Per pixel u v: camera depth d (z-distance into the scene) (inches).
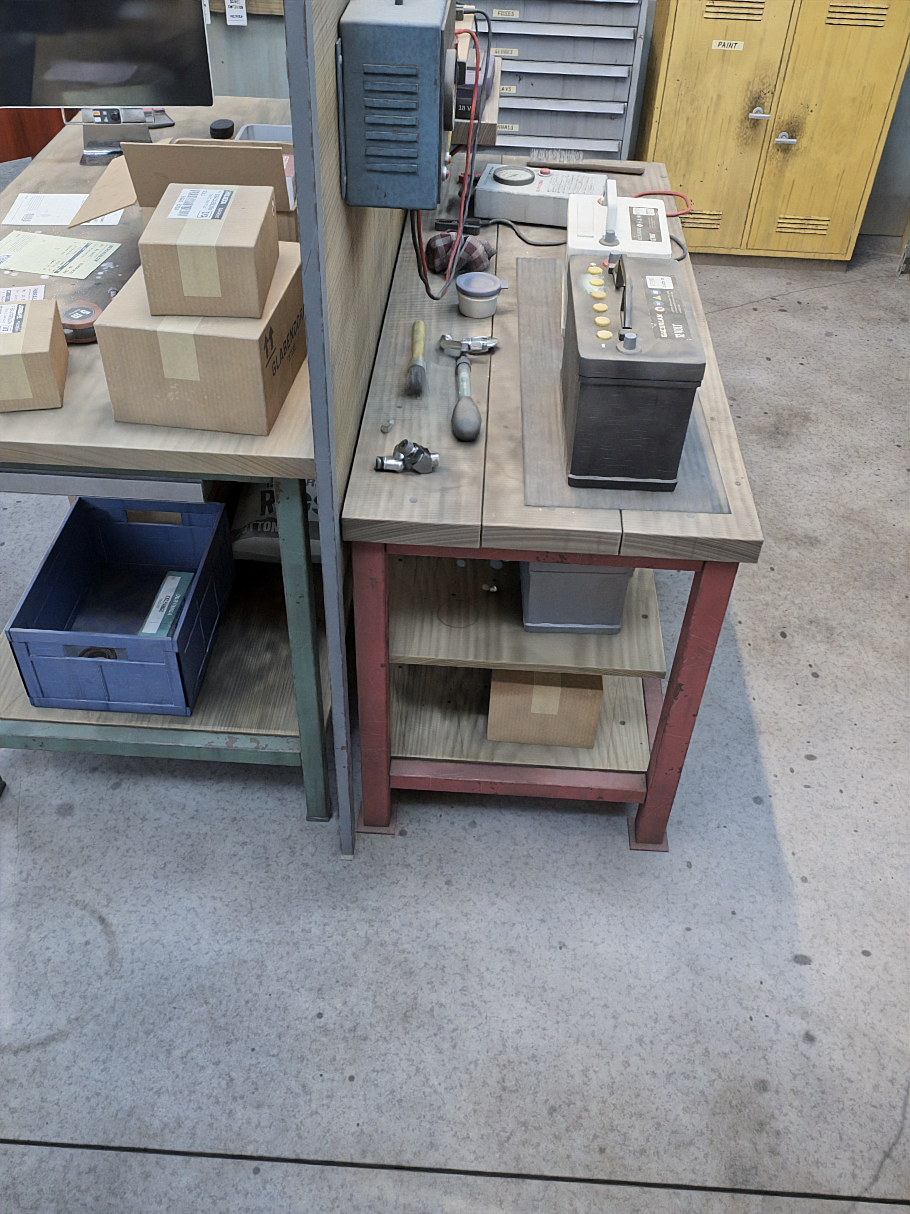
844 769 85.39
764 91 138.95
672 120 141.95
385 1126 63.68
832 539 107.78
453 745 77.73
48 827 78.81
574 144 140.21
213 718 76.84
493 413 67.41
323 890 75.58
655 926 74.29
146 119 94.06
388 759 74.45
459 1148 62.88
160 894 74.92
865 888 77.15
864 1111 65.25
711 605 62.92
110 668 73.83
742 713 89.58
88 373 61.80
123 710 76.56
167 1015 68.37
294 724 76.66
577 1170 62.18
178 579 84.32
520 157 101.61
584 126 139.32
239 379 55.21
